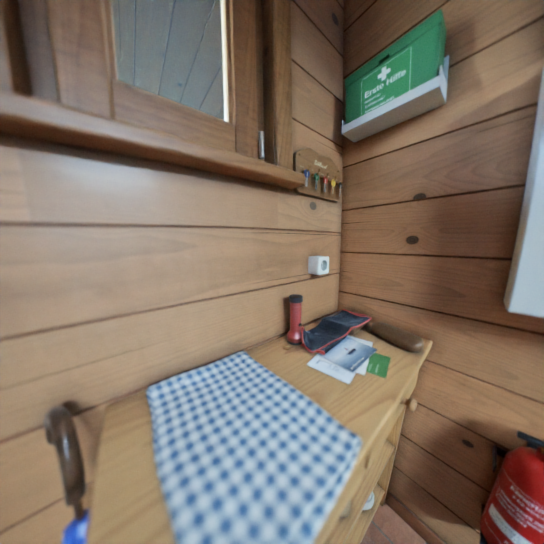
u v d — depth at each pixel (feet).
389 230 1.985
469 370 1.554
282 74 1.519
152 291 1.188
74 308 0.948
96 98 0.942
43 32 0.818
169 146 0.971
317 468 0.739
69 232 0.899
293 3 1.544
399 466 2.135
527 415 1.288
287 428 0.931
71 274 0.925
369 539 1.978
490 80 1.239
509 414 1.367
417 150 1.673
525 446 1.304
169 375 1.317
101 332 1.037
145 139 0.899
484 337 1.458
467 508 1.622
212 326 1.491
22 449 0.864
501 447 1.415
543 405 1.222
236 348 1.663
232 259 1.528
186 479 0.700
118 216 1.022
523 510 1.109
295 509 0.610
